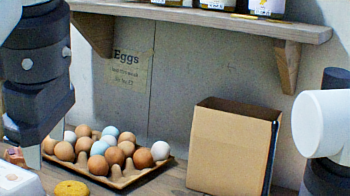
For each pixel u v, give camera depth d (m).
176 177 0.903
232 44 0.885
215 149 0.808
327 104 0.363
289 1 0.807
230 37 0.884
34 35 0.393
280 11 0.746
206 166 0.826
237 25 0.674
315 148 0.367
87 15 0.913
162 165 0.940
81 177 0.857
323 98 0.368
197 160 0.832
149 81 1.003
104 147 0.896
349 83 0.420
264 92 0.875
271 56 0.851
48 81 0.448
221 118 0.790
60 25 0.409
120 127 1.074
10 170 0.687
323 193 0.401
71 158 0.883
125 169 0.889
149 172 0.877
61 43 0.422
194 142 0.824
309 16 0.795
